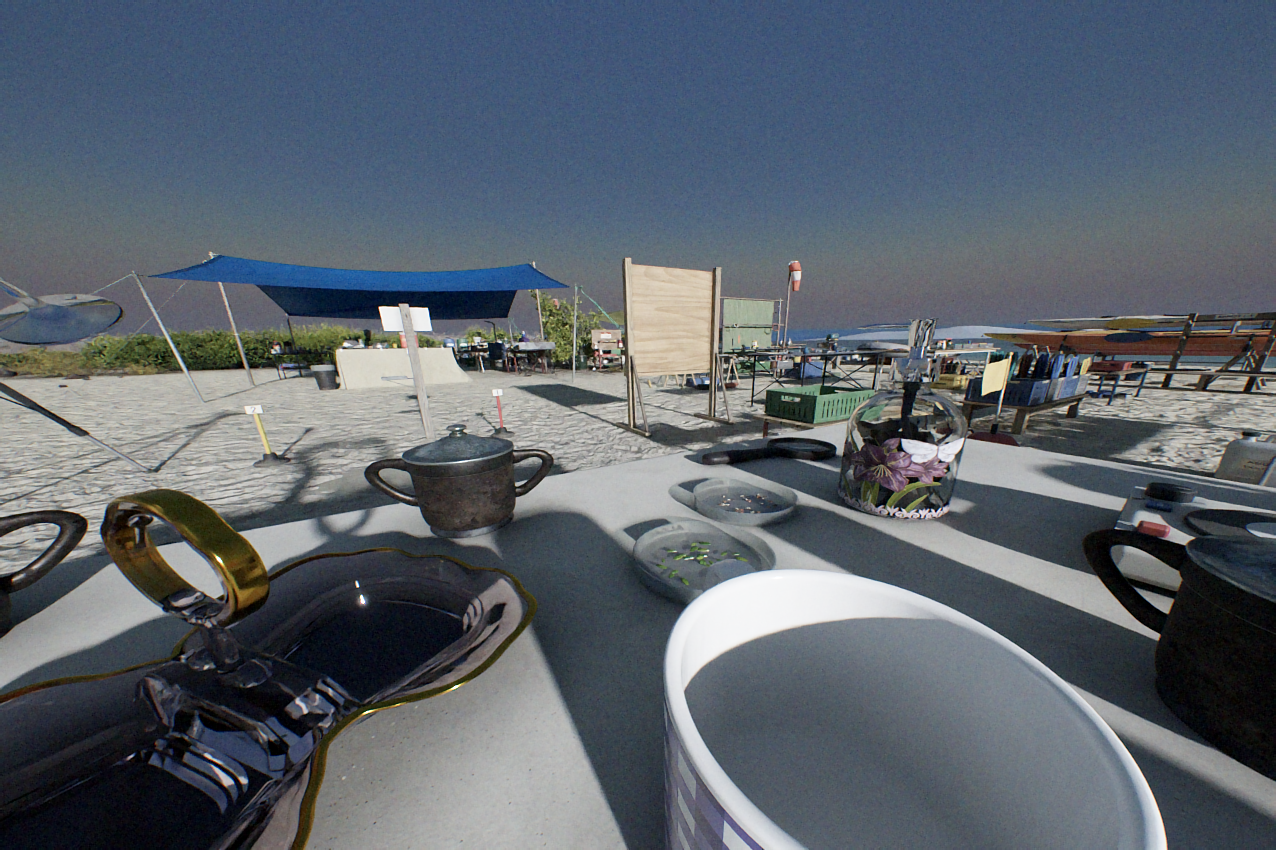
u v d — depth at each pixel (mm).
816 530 312
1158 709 159
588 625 210
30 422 4110
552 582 249
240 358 13751
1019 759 90
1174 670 154
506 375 9478
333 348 15229
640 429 3229
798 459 499
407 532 318
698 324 3423
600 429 3415
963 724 104
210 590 245
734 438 3035
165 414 4499
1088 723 75
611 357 11517
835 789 126
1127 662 182
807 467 467
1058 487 395
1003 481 413
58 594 243
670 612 220
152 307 4747
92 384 8527
